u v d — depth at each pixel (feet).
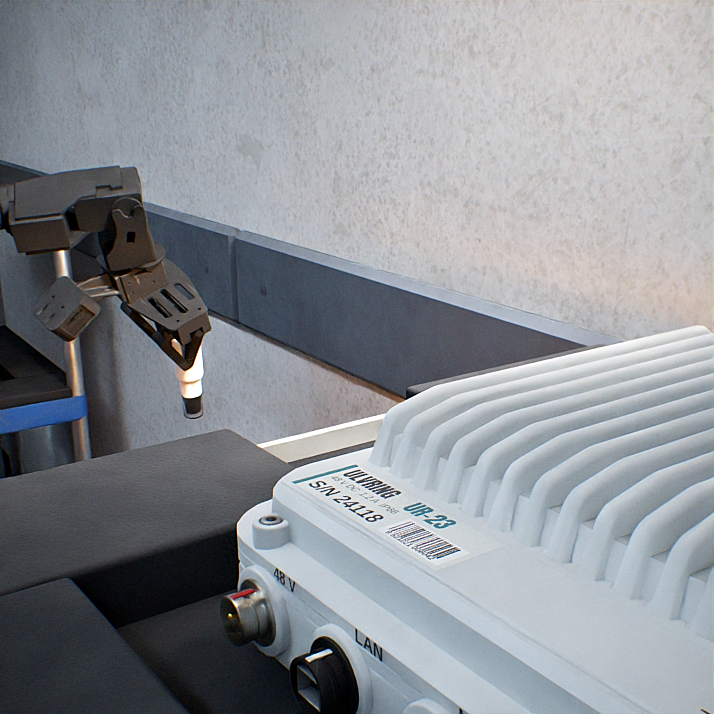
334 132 3.310
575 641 0.794
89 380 6.141
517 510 0.992
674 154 2.180
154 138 4.598
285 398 3.960
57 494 1.376
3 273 7.495
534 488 0.970
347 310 3.303
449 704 0.821
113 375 5.729
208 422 4.669
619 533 0.902
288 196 3.647
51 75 5.691
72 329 3.019
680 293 2.235
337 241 3.418
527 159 2.567
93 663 0.986
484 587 0.876
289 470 1.462
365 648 0.914
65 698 0.931
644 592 0.866
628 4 2.211
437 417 1.132
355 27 3.101
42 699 0.929
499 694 0.813
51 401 5.399
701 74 2.086
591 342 2.403
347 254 3.379
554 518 0.955
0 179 5.237
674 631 0.816
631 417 1.088
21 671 0.972
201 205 4.297
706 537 0.843
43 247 2.849
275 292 3.710
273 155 3.686
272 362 3.999
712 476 0.973
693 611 0.827
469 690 0.822
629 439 1.024
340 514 1.019
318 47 3.298
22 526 1.279
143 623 1.229
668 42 2.141
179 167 4.420
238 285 3.964
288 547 1.062
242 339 4.195
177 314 3.098
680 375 1.255
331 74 3.262
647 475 0.978
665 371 1.253
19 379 5.598
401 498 1.055
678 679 0.745
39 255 6.577
